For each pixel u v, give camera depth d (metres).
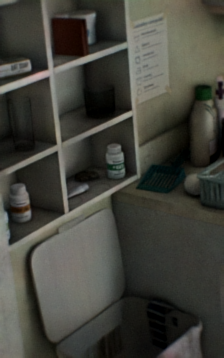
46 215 2.176
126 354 2.722
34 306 2.416
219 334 2.540
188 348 2.409
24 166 2.207
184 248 2.505
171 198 2.507
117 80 2.328
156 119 2.758
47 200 2.197
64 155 2.394
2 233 1.756
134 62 2.595
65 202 2.164
